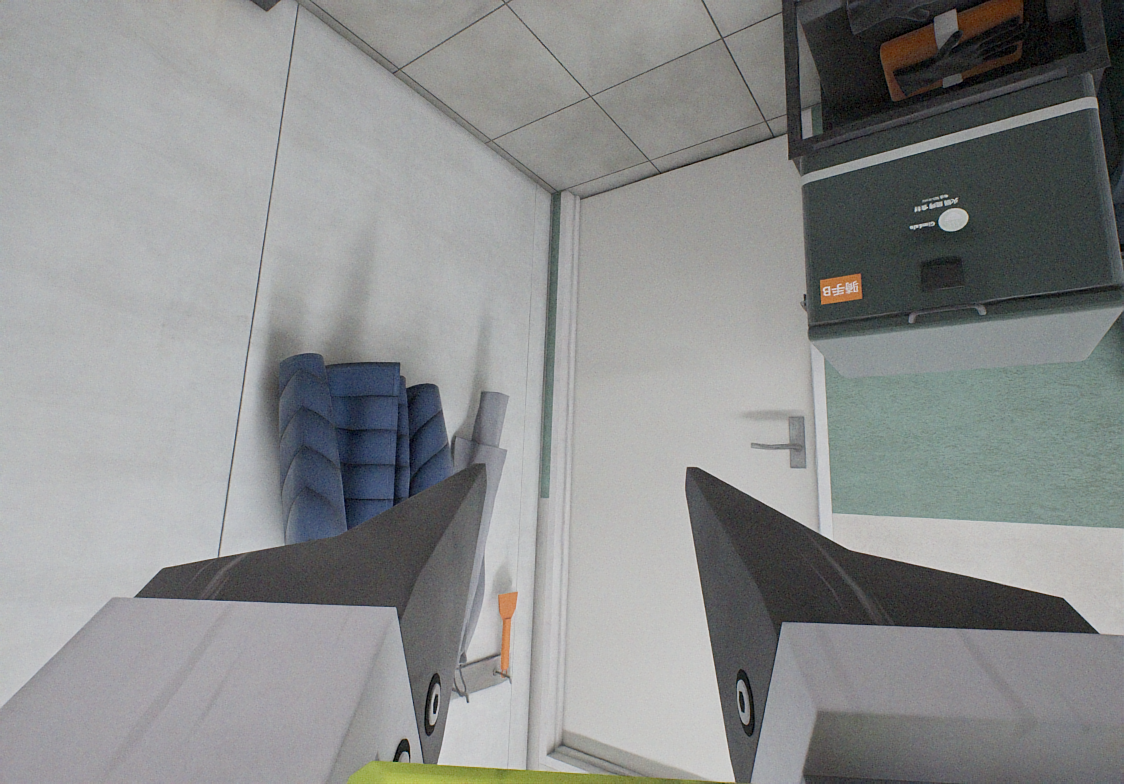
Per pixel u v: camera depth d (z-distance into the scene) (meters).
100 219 1.050
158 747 0.054
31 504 0.942
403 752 0.072
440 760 1.596
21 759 0.054
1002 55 1.258
